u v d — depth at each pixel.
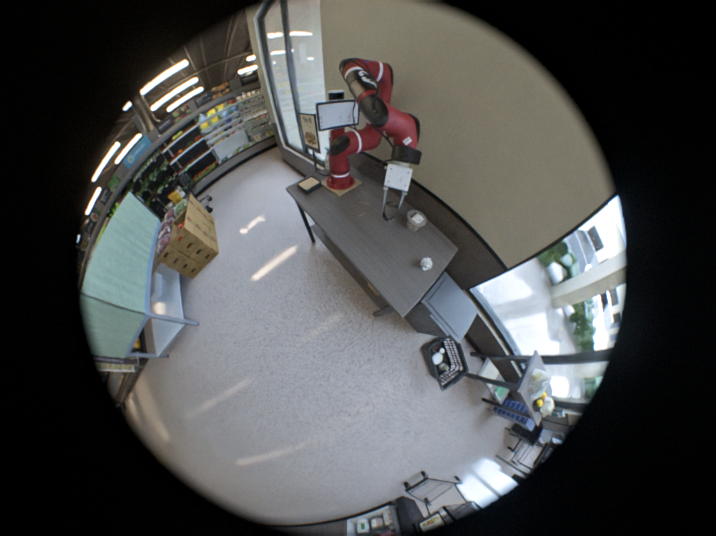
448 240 0.781
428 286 0.663
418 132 0.329
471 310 0.756
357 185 0.946
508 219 0.433
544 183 0.195
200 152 1.916
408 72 0.289
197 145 1.710
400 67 0.284
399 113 0.274
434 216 0.841
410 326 1.309
